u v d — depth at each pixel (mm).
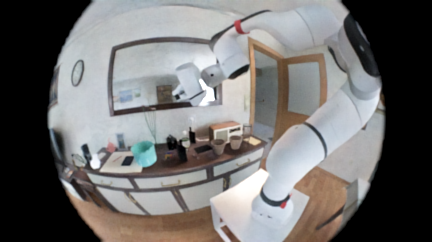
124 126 654
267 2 472
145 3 332
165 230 399
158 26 569
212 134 780
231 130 835
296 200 232
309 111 1077
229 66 279
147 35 554
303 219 308
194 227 522
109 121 559
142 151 586
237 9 729
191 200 616
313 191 602
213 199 346
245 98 1165
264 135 2832
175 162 581
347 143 447
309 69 932
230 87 1057
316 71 822
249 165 808
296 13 68
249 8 670
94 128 449
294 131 165
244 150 735
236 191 388
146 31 532
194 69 277
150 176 427
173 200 542
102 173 248
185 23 674
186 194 580
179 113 885
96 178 210
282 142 166
